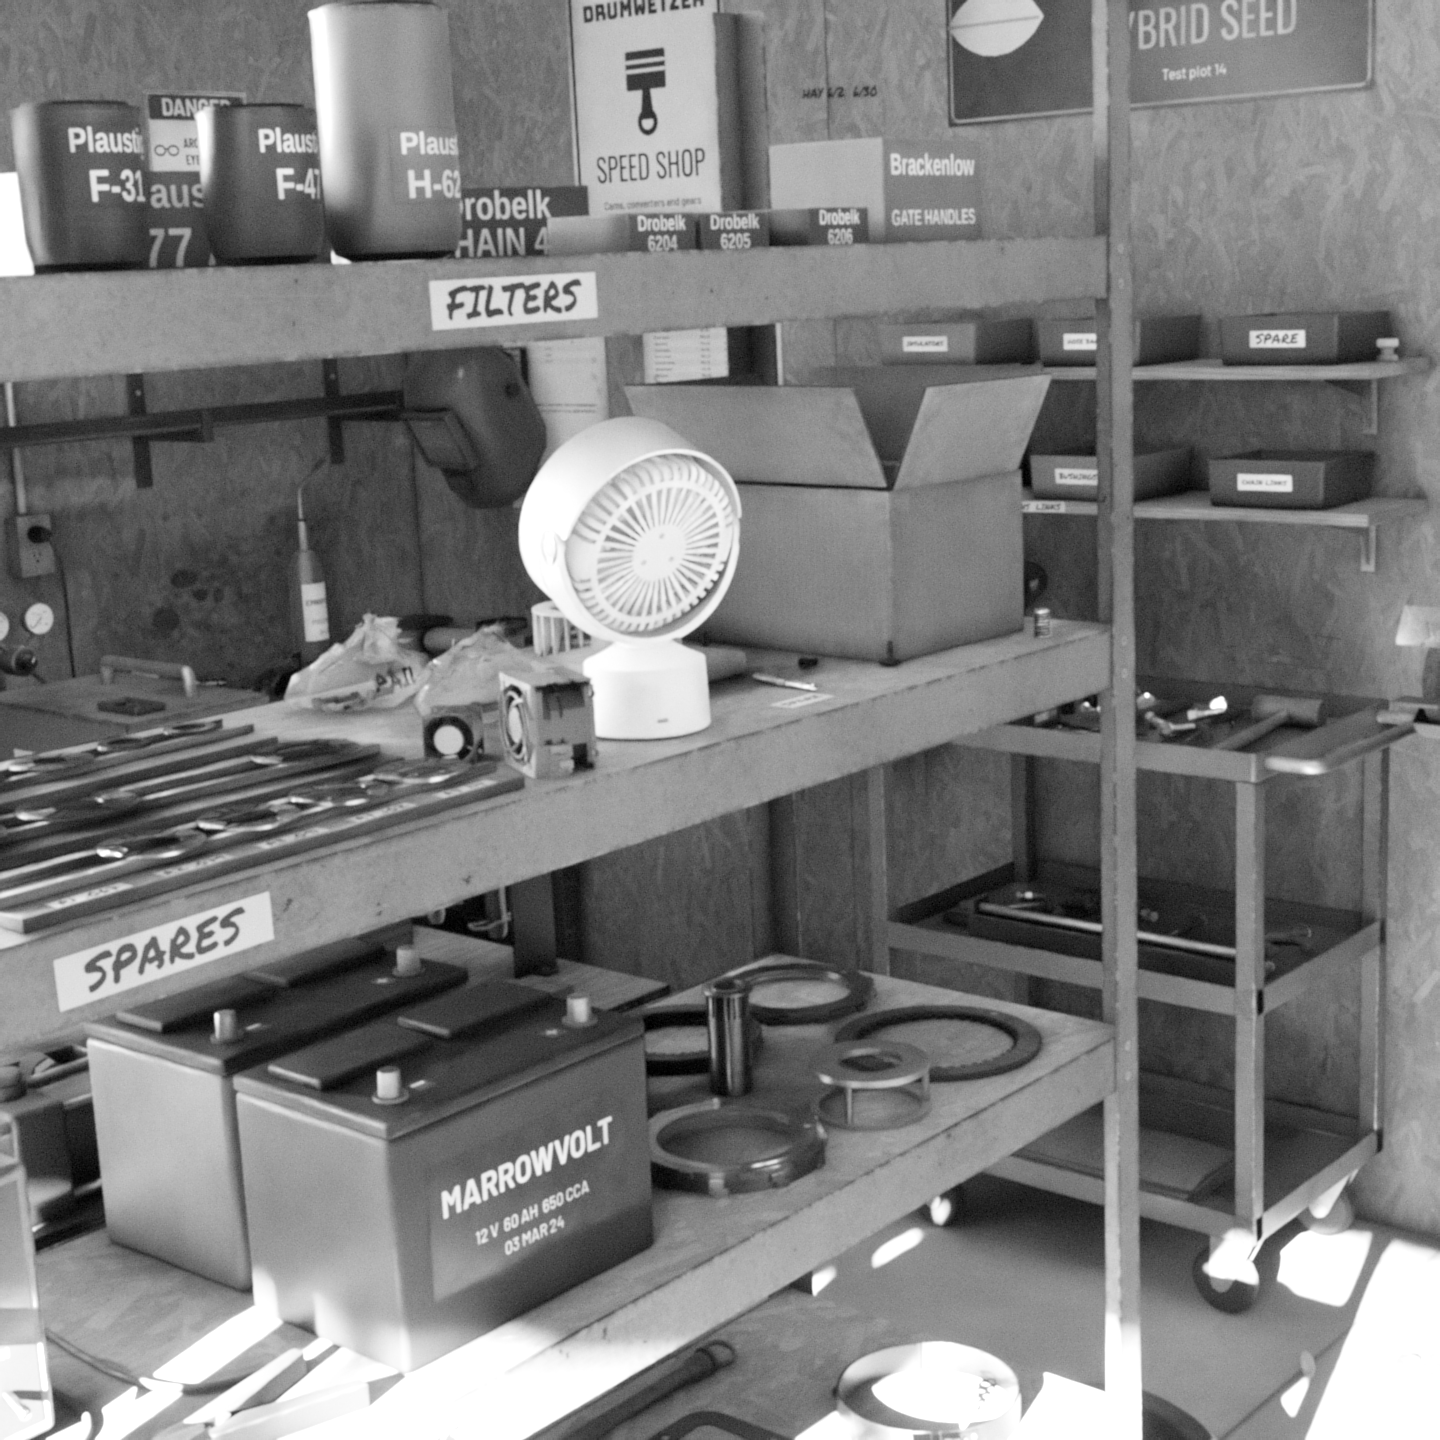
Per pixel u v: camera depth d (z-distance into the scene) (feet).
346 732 5.791
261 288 4.281
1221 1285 11.436
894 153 6.256
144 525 14.805
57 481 14.275
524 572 15.974
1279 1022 12.623
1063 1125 12.494
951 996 7.541
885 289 5.779
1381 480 11.644
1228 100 11.809
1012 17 12.564
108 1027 5.709
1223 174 11.910
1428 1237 12.255
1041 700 6.544
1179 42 11.931
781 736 5.631
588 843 5.129
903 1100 6.631
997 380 6.421
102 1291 5.603
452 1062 5.338
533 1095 5.313
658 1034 7.297
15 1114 5.934
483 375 14.789
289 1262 5.309
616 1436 7.354
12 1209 4.729
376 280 4.494
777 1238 5.823
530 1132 5.315
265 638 15.655
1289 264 11.759
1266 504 11.365
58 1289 5.626
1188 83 11.940
